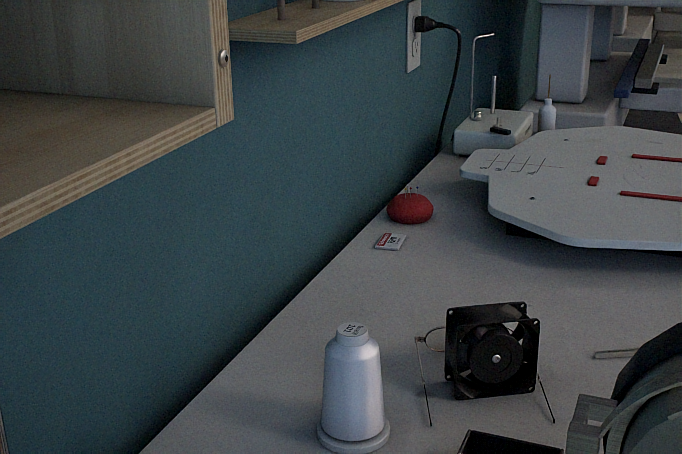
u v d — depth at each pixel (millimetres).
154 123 363
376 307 1013
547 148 1415
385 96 1399
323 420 769
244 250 1005
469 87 1917
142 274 817
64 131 354
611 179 1267
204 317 938
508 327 907
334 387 745
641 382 519
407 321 981
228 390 855
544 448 715
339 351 738
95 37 399
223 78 391
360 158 1327
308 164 1146
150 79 396
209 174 909
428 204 1258
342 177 1267
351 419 748
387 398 837
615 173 1292
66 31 404
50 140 342
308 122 1129
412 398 836
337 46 1187
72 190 303
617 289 1047
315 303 1025
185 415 816
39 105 396
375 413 756
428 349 922
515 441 723
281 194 1080
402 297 1036
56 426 726
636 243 1057
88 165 311
